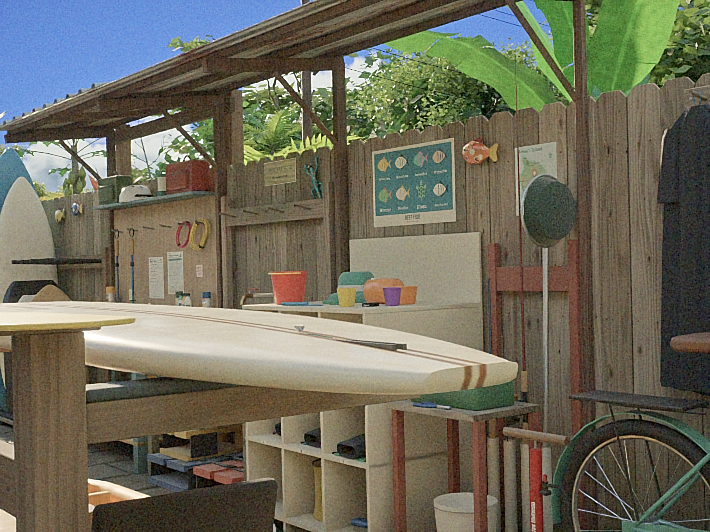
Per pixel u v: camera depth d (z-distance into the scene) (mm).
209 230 5757
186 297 5779
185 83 5275
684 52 39010
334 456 3825
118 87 5114
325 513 3877
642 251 3431
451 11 4042
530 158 3835
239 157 5815
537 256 3820
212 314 1856
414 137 4388
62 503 1328
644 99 3412
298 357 1264
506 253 3954
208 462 4982
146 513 1787
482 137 4048
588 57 6101
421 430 3815
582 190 3594
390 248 4491
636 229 3449
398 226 4489
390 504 3709
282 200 5261
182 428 1456
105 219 7144
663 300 3262
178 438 5284
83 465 1347
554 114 3737
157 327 1587
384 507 3690
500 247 3980
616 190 3513
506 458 3738
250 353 1310
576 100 3578
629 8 5968
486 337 4052
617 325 3521
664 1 5981
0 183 7619
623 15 5987
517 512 3932
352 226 4769
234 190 5662
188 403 1463
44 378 1314
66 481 1332
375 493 3663
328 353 1281
